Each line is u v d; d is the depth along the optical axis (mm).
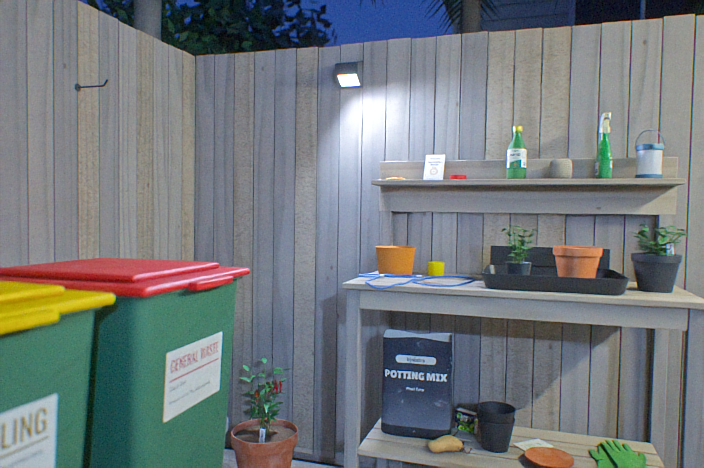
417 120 2243
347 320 1853
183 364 1412
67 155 1859
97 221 1996
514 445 1915
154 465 1325
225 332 1616
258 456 2082
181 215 2478
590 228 2060
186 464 1465
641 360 2023
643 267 1717
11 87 1653
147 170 2250
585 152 2056
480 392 2204
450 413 1956
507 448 1868
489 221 2171
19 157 1685
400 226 2280
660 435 1963
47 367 1005
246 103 2476
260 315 2490
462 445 1820
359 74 2262
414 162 2198
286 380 2461
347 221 2350
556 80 2078
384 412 1997
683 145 1959
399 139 2269
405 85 2253
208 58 2525
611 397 2058
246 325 2514
